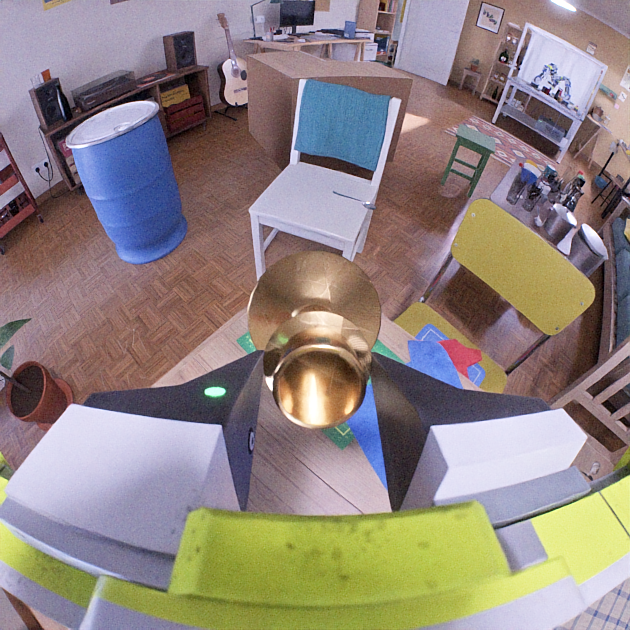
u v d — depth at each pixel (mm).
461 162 2117
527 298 683
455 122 3045
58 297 1375
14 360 1142
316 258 185
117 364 1215
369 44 2921
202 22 1849
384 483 391
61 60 1231
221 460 54
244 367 94
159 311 1380
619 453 626
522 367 1340
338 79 1496
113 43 1453
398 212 1889
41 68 1147
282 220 1116
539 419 55
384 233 1765
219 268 1541
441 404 67
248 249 1622
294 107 1554
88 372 1176
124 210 1218
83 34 1209
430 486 52
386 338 523
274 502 371
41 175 1716
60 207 1805
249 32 2254
